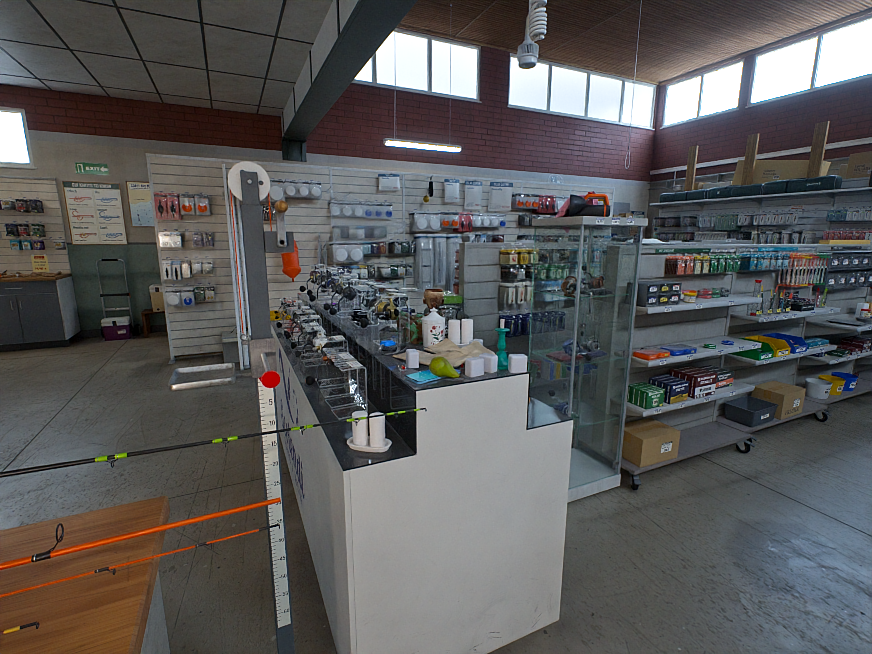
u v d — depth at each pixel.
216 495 2.413
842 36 6.949
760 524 2.193
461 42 7.678
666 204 7.789
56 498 2.378
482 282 3.723
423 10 6.696
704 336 2.886
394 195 5.784
